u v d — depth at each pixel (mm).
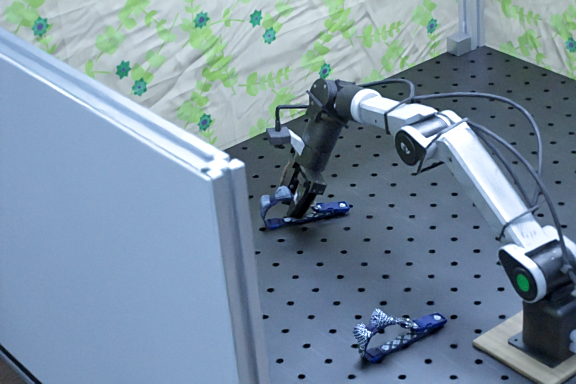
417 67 2779
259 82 2530
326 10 2573
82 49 2250
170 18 2343
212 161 1307
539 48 2714
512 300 2026
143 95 2367
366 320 2015
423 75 2743
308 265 2161
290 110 2608
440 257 2147
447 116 1992
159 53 2356
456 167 1915
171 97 2409
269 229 2268
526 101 2600
